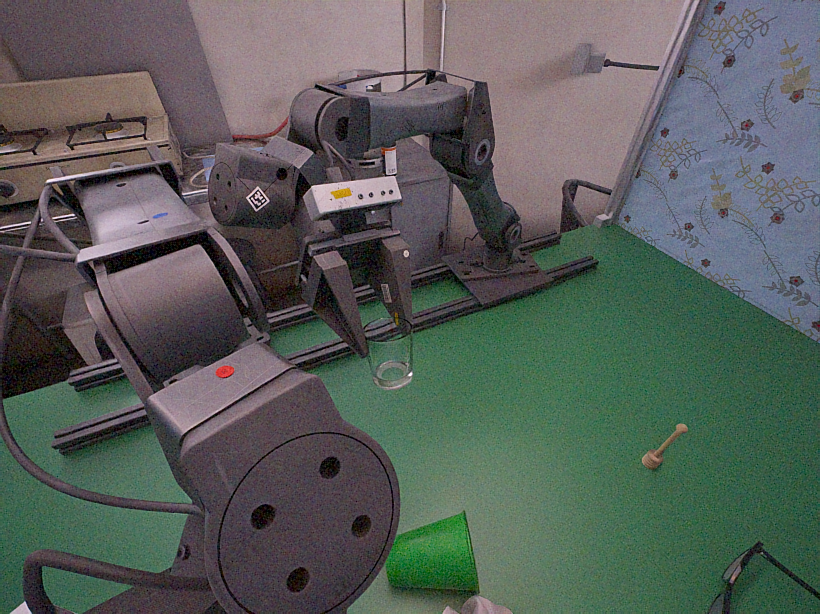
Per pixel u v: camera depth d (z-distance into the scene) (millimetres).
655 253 987
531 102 1796
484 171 612
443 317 809
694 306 840
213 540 106
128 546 517
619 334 783
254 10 1461
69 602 475
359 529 130
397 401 673
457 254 938
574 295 873
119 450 617
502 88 1795
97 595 480
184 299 172
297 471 118
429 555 446
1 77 1297
